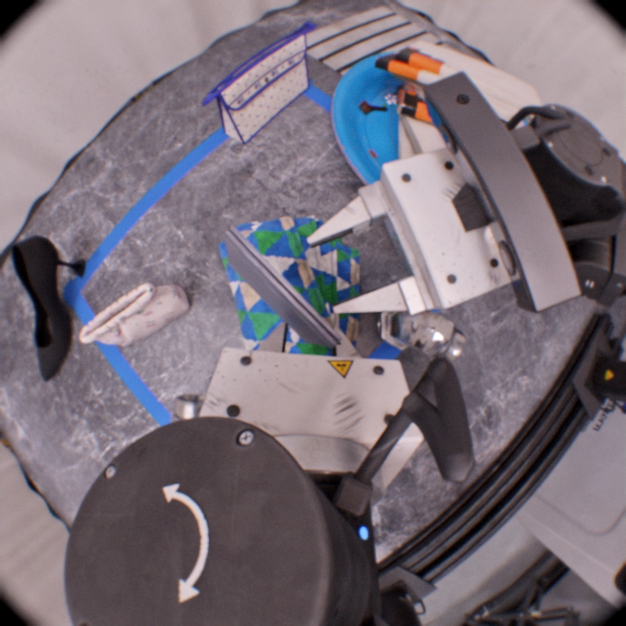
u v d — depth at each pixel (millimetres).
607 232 112
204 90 381
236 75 274
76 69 236
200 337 370
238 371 130
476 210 133
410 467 374
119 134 374
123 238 370
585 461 697
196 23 313
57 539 310
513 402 382
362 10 398
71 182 369
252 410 113
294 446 97
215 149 378
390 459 117
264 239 344
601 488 554
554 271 93
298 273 345
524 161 91
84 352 363
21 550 218
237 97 295
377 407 121
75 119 308
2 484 281
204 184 376
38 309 324
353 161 346
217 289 373
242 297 343
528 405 383
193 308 371
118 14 206
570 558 456
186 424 55
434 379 58
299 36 276
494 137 95
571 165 90
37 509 318
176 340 369
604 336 345
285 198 379
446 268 151
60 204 367
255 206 378
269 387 124
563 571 1132
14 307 358
